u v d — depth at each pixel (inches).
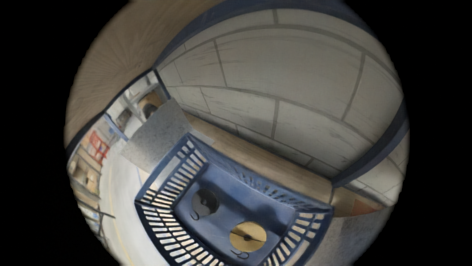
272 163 14.50
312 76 6.04
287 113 10.91
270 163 14.57
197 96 21.56
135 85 32.30
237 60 9.45
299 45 4.70
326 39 2.70
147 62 12.08
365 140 4.51
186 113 28.85
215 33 7.42
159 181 15.01
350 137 6.22
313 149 11.56
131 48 2.97
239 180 12.77
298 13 2.23
